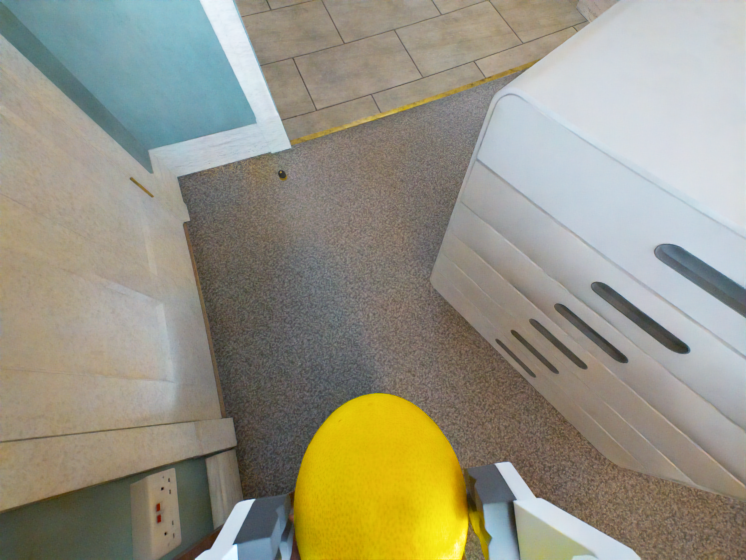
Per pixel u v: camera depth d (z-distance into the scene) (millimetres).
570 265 616
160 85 1190
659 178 414
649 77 478
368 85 1736
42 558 509
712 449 660
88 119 1015
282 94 1708
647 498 1032
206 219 1416
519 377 1160
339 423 108
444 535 88
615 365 711
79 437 606
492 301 955
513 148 546
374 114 1659
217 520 895
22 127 805
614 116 453
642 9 533
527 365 1057
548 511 84
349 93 1714
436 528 86
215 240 1376
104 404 694
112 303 839
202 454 897
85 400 658
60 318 689
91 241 841
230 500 960
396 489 86
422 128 1622
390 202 1454
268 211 1434
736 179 411
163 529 681
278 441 1084
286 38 1867
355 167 1530
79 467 578
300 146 1577
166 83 1191
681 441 715
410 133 1610
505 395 1137
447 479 97
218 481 940
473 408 1120
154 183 1242
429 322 1236
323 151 1566
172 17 1050
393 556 75
